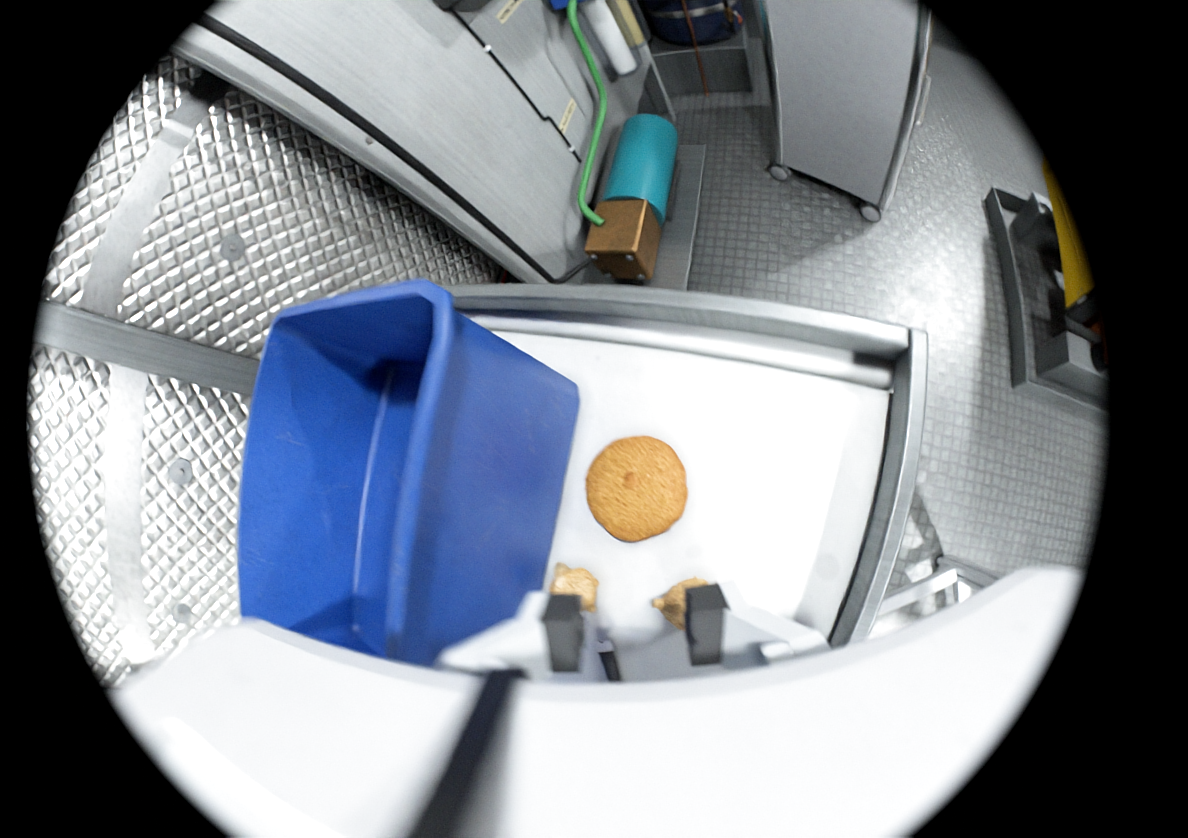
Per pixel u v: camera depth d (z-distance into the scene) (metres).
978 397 0.634
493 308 0.325
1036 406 0.507
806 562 0.187
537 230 0.696
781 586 0.191
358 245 0.451
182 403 0.278
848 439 0.187
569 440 0.262
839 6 0.297
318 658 0.052
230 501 0.347
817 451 0.195
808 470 0.196
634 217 0.681
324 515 0.333
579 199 0.704
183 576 0.279
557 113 0.649
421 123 0.406
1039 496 0.467
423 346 0.266
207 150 0.218
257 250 0.326
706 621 0.077
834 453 0.190
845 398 0.191
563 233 0.775
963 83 0.554
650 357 0.257
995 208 0.550
